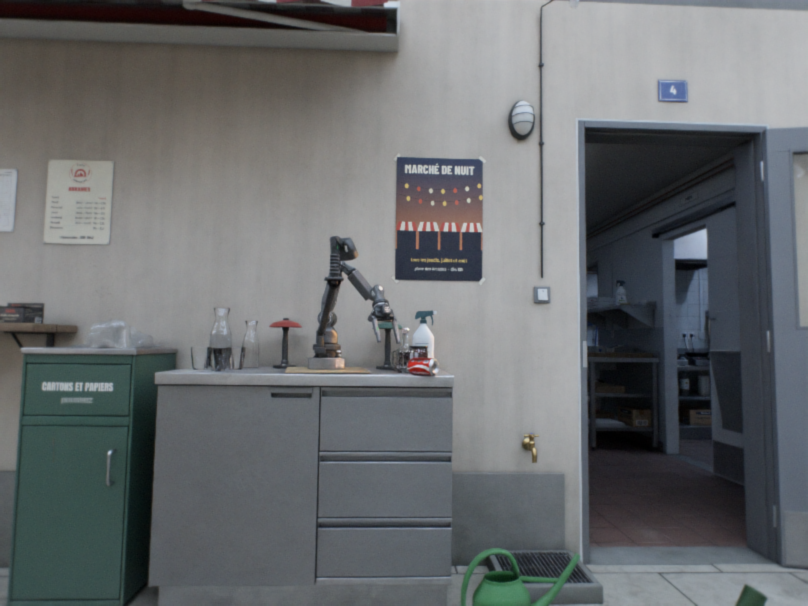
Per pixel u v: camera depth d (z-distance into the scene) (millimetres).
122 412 1928
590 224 6436
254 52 2462
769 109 2553
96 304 2347
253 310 2375
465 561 2321
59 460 1905
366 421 1888
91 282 2353
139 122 2415
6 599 1974
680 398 5511
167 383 1847
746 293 2626
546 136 2494
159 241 2379
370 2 1782
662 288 4893
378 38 2381
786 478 2367
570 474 2383
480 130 2482
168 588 1886
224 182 2411
